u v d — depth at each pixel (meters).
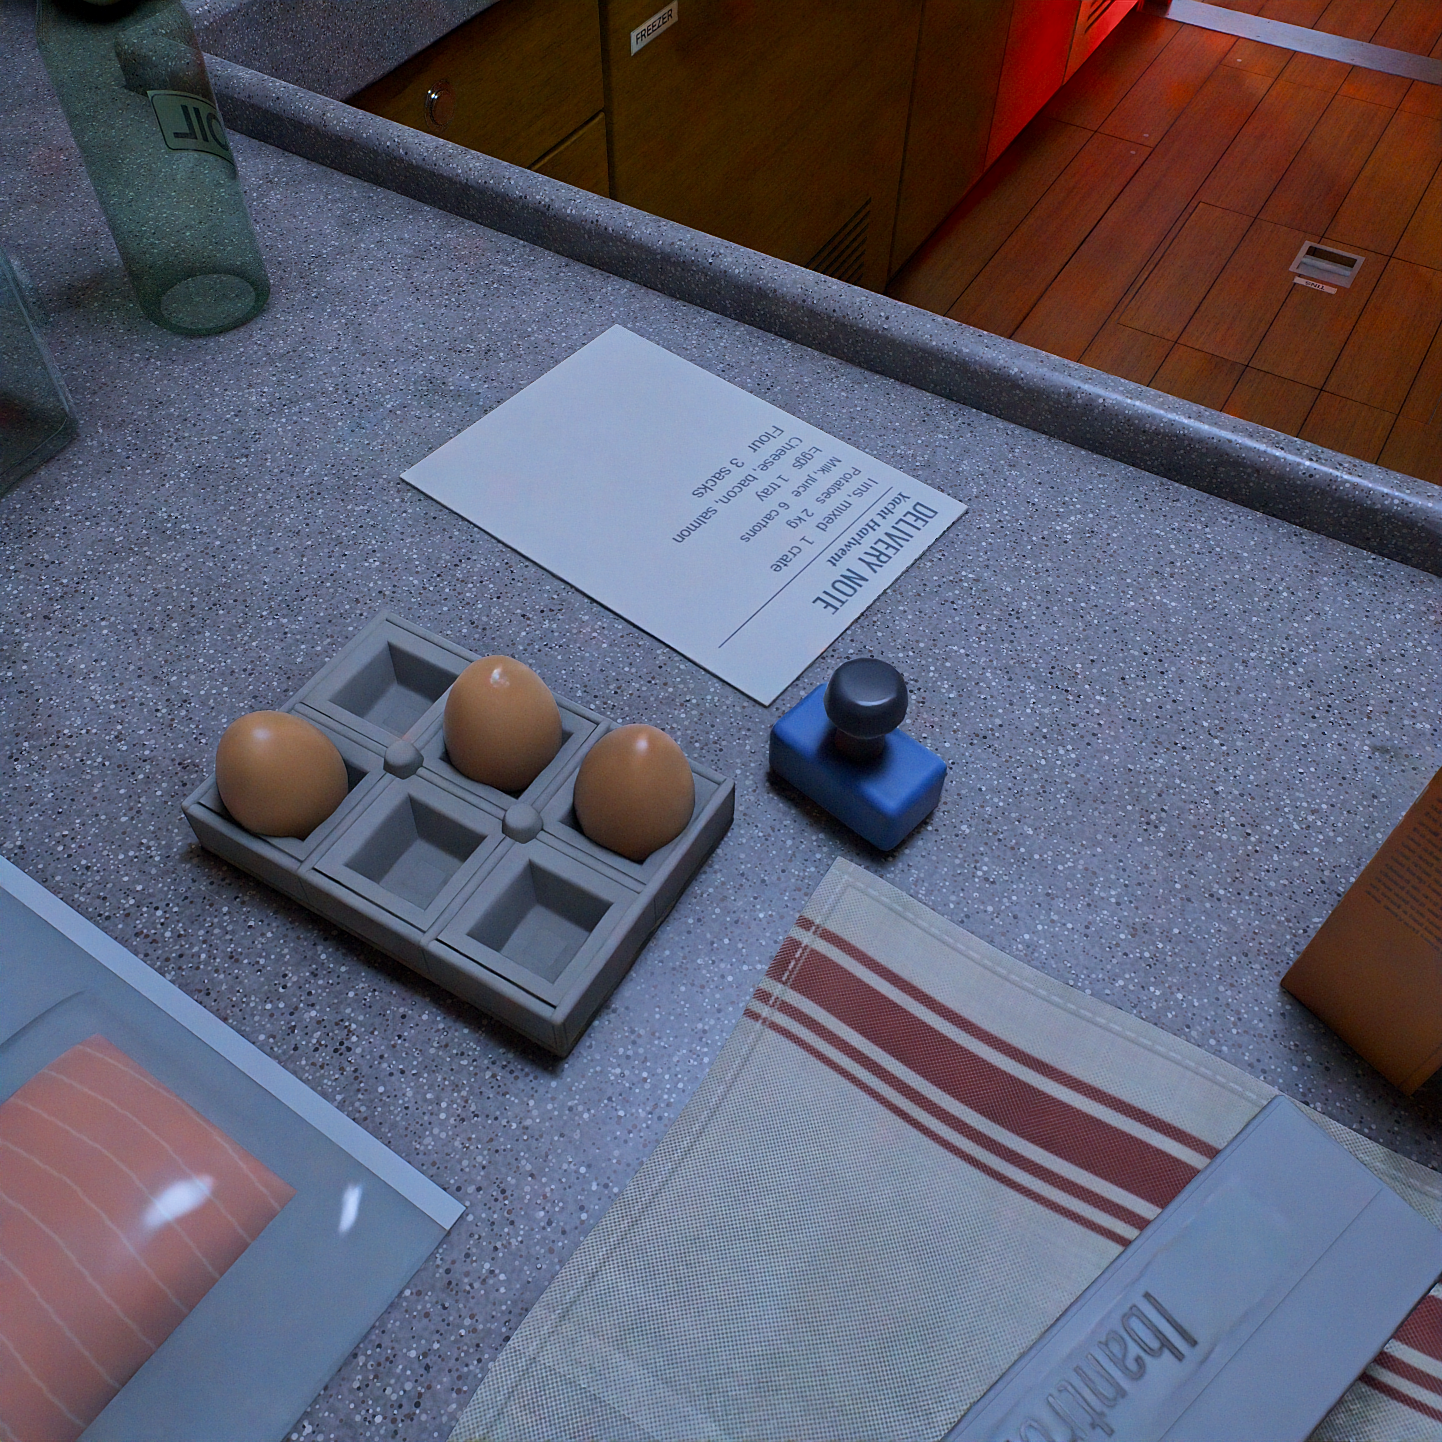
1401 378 2.129
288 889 0.464
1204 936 0.468
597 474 0.607
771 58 1.473
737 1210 0.406
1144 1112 0.426
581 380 0.648
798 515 0.592
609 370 0.653
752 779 0.506
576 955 0.433
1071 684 0.537
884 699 0.449
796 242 1.733
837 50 1.606
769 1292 0.392
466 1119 0.424
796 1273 0.395
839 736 0.473
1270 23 2.840
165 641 0.545
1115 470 0.616
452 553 0.578
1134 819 0.497
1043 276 2.290
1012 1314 0.389
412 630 0.515
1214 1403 0.324
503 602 0.561
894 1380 0.378
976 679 0.538
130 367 0.652
